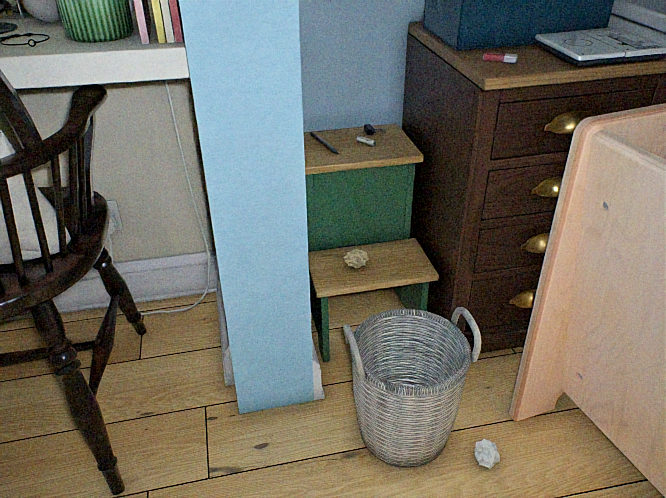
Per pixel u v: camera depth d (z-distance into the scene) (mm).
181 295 1678
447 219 1328
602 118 936
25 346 1520
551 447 1249
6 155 864
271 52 912
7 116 799
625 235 939
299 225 1092
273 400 1329
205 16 864
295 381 1311
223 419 1316
